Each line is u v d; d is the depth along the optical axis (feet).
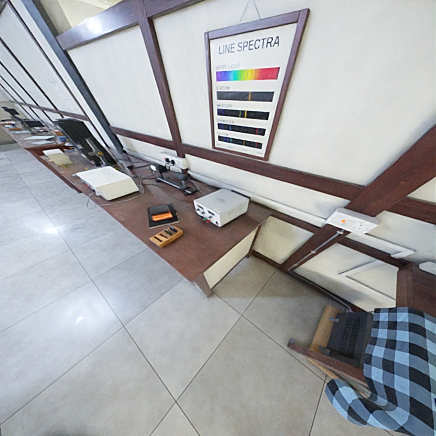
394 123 1.299
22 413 2.418
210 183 3.629
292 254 3.516
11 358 2.913
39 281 4.107
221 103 2.065
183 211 2.731
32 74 5.696
